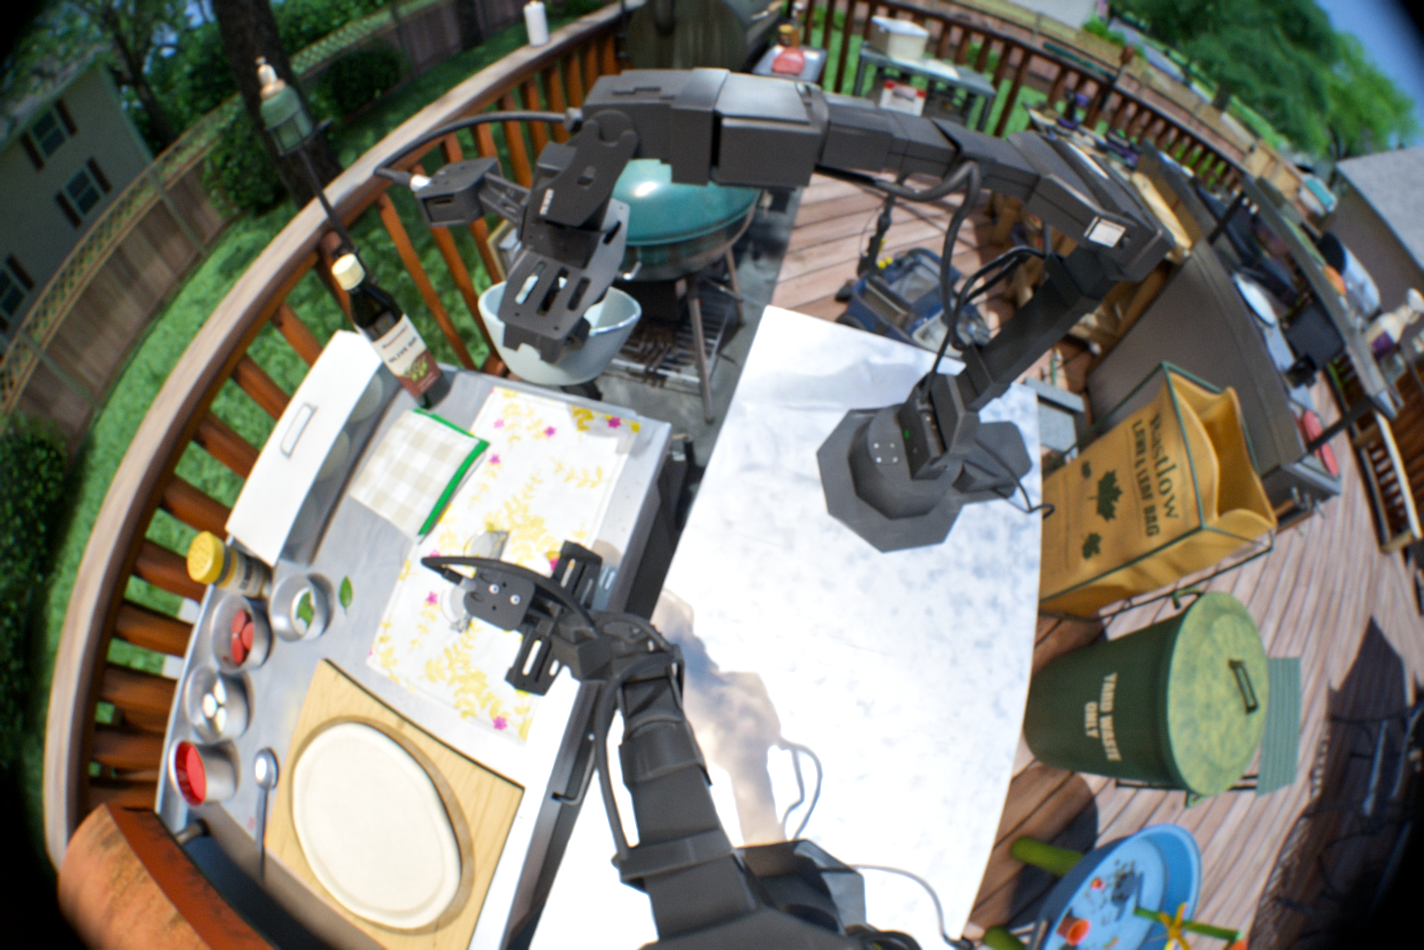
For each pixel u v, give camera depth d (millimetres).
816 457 617
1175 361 1189
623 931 328
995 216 2445
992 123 4797
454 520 568
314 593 464
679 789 201
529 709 461
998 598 525
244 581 440
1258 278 1047
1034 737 1082
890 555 555
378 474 583
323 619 474
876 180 232
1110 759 755
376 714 424
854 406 661
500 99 1199
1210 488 693
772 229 2234
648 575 829
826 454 612
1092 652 1030
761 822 402
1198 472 735
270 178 3304
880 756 437
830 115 202
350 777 373
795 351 706
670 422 1673
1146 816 910
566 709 465
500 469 606
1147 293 1459
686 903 134
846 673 486
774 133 185
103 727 272
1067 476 1290
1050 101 2307
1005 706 457
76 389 1899
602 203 248
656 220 984
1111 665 873
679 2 1268
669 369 1786
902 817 399
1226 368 928
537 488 595
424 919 289
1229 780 471
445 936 290
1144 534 860
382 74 4465
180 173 2576
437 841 353
